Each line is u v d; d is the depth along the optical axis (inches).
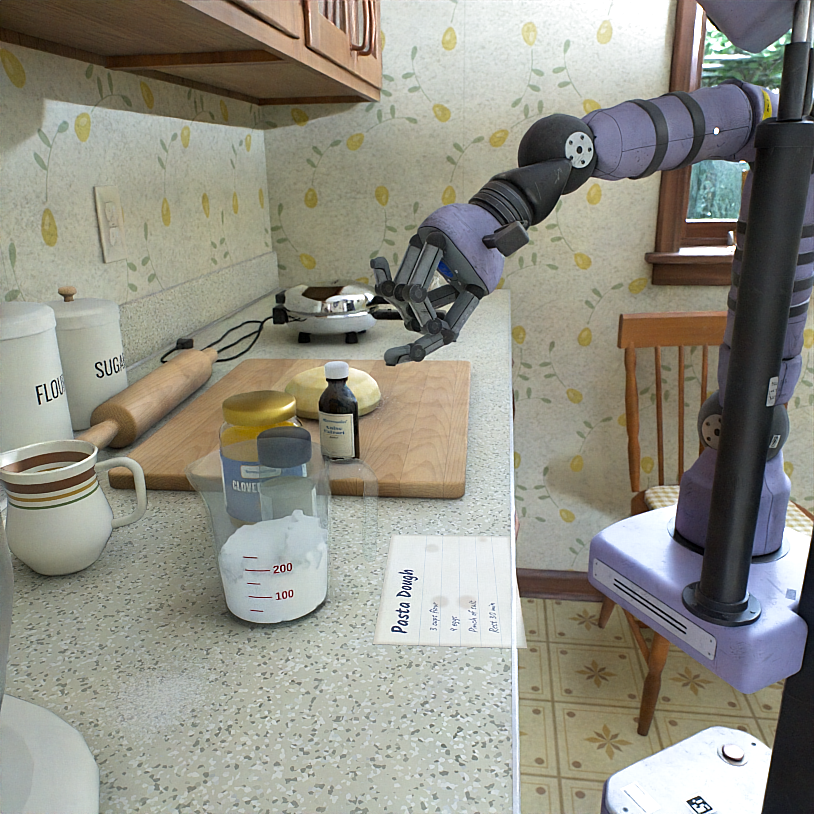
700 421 39.36
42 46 37.48
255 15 34.82
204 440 31.51
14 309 29.22
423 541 24.04
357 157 72.02
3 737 14.08
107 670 18.10
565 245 71.89
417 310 25.70
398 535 24.47
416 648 18.71
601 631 77.76
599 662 72.92
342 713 16.52
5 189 35.47
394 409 35.10
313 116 71.37
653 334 68.83
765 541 38.53
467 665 18.03
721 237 75.93
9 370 28.50
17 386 28.83
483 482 28.48
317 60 46.22
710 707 66.61
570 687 69.50
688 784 46.33
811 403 73.40
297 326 50.90
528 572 83.63
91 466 22.08
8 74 35.45
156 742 15.78
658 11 64.44
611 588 40.16
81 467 21.62
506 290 72.63
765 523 38.19
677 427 76.13
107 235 44.27
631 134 27.35
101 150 43.75
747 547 32.86
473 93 68.68
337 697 17.02
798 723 35.20
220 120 61.67
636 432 69.61
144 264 49.34
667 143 27.98
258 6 33.99
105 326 34.71
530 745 62.63
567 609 81.73
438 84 68.86
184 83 53.95
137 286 48.48
